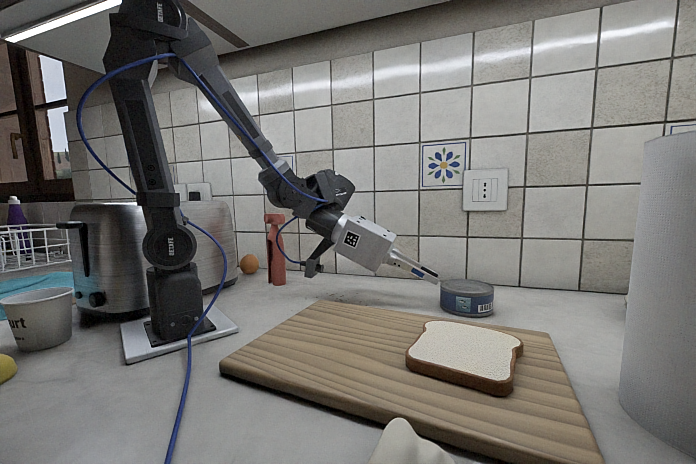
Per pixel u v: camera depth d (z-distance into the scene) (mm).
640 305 244
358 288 633
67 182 1346
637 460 213
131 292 480
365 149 691
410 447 184
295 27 667
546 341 355
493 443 213
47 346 396
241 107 439
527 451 205
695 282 207
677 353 218
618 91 522
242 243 846
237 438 240
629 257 547
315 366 312
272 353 340
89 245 476
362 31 669
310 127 730
